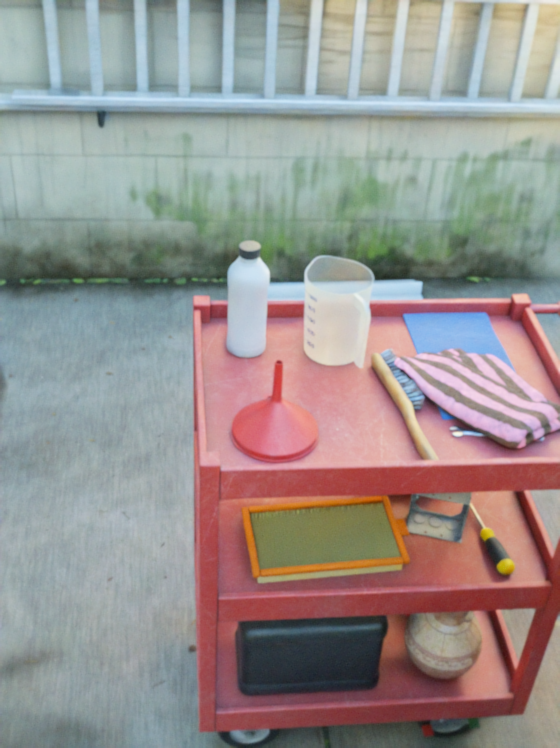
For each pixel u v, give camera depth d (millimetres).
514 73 2894
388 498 1805
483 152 3144
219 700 1804
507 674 1885
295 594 1573
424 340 1726
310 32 2792
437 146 3117
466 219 3291
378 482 1432
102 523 2395
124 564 2293
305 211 3213
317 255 3321
